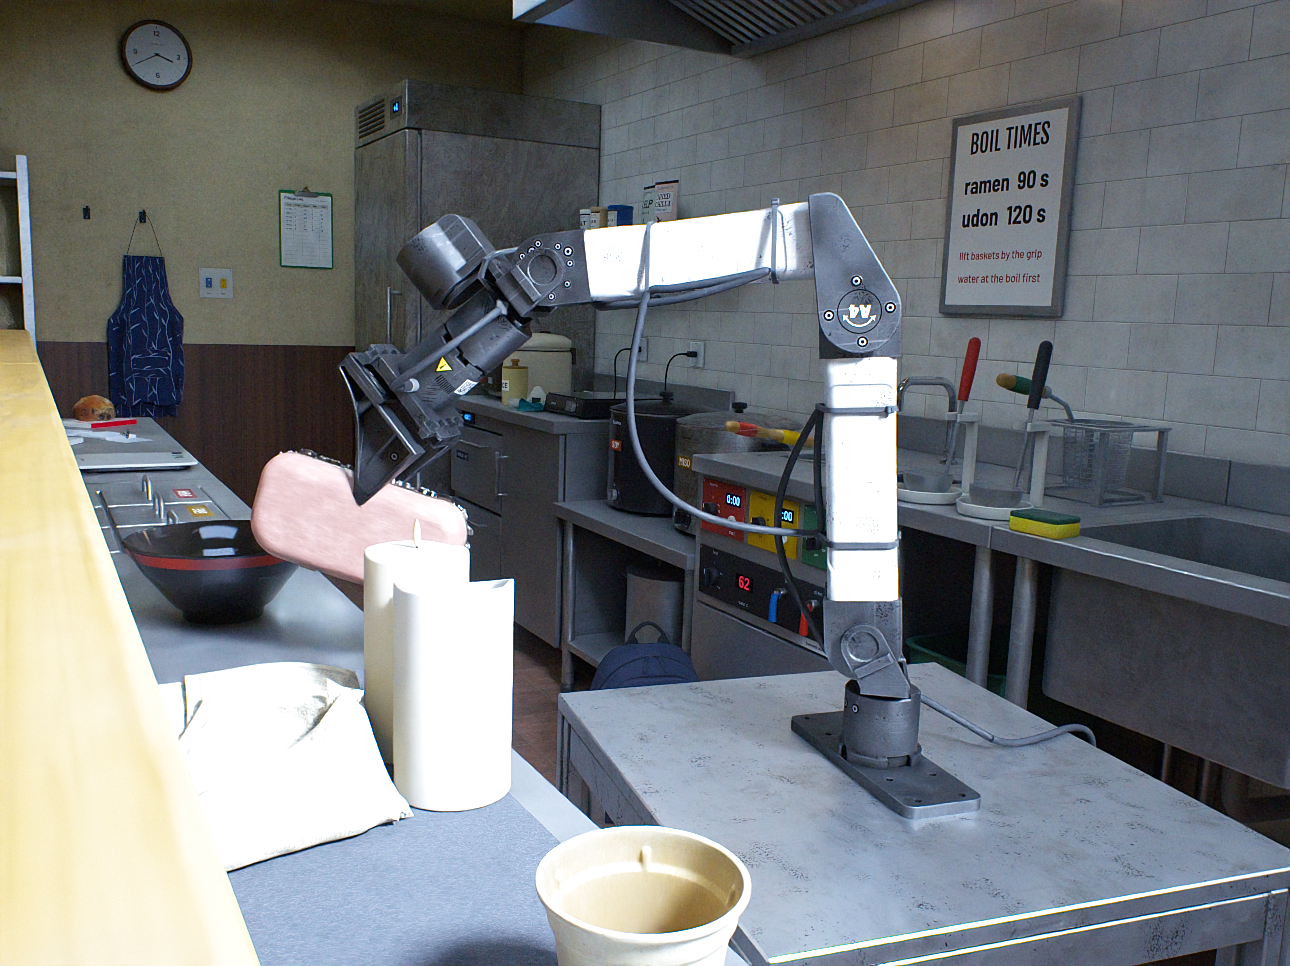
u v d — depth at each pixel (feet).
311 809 2.175
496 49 16.437
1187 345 7.402
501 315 2.993
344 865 2.151
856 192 10.225
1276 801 6.171
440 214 13.680
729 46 11.513
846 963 2.184
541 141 14.174
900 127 9.682
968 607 7.649
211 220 14.901
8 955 0.341
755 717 3.414
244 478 15.622
